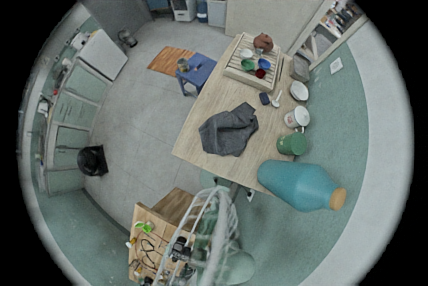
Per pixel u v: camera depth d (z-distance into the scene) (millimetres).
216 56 1301
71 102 664
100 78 980
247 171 484
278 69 515
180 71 816
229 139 474
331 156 274
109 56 918
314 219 234
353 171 167
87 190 1182
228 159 487
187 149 489
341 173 210
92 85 903
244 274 148
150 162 1220
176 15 1175
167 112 1253
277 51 477
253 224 566
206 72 814
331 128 304
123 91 1278
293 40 926
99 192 1186
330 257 100
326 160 293
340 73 252
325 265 94
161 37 1341
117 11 626
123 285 319
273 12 654
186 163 1220
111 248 683
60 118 554
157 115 1252
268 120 497
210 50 1309
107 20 620
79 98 782
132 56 1321
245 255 194
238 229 694
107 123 1250
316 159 348
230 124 441
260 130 494
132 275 455
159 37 1343
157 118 1249
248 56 460
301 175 216
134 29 1304
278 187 290
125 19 923
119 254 684
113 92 1280
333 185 146
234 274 146
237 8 780
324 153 314
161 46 1324
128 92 1275
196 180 1210
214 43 1319
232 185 1207
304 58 1322
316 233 195
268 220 465
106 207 1172
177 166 1218
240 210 847
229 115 456
